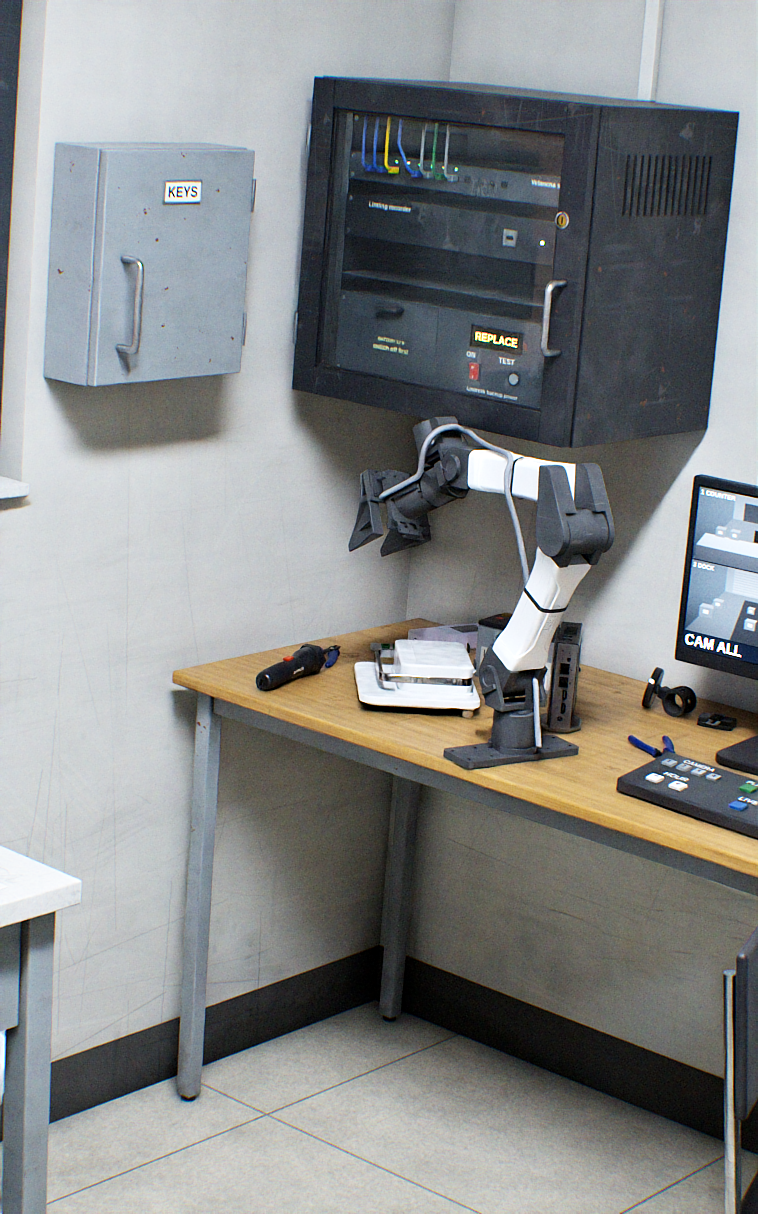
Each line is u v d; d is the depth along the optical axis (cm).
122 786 378.2
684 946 394.4
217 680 373.0
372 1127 390.5
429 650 373.7
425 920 430.9
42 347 345.2
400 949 428.9
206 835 382.3
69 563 358.9
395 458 411.9
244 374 378.8
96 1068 387.7
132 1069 394.5
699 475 354.1
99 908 380.2
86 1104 387.7
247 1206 360.8
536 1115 399.4
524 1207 367.3
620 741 358.0
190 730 387.5
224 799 397.5
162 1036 398.4
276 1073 407.6
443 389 362.1
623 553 391.4
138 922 387.9
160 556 373.5
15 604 352.4
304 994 425.2
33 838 365.6
